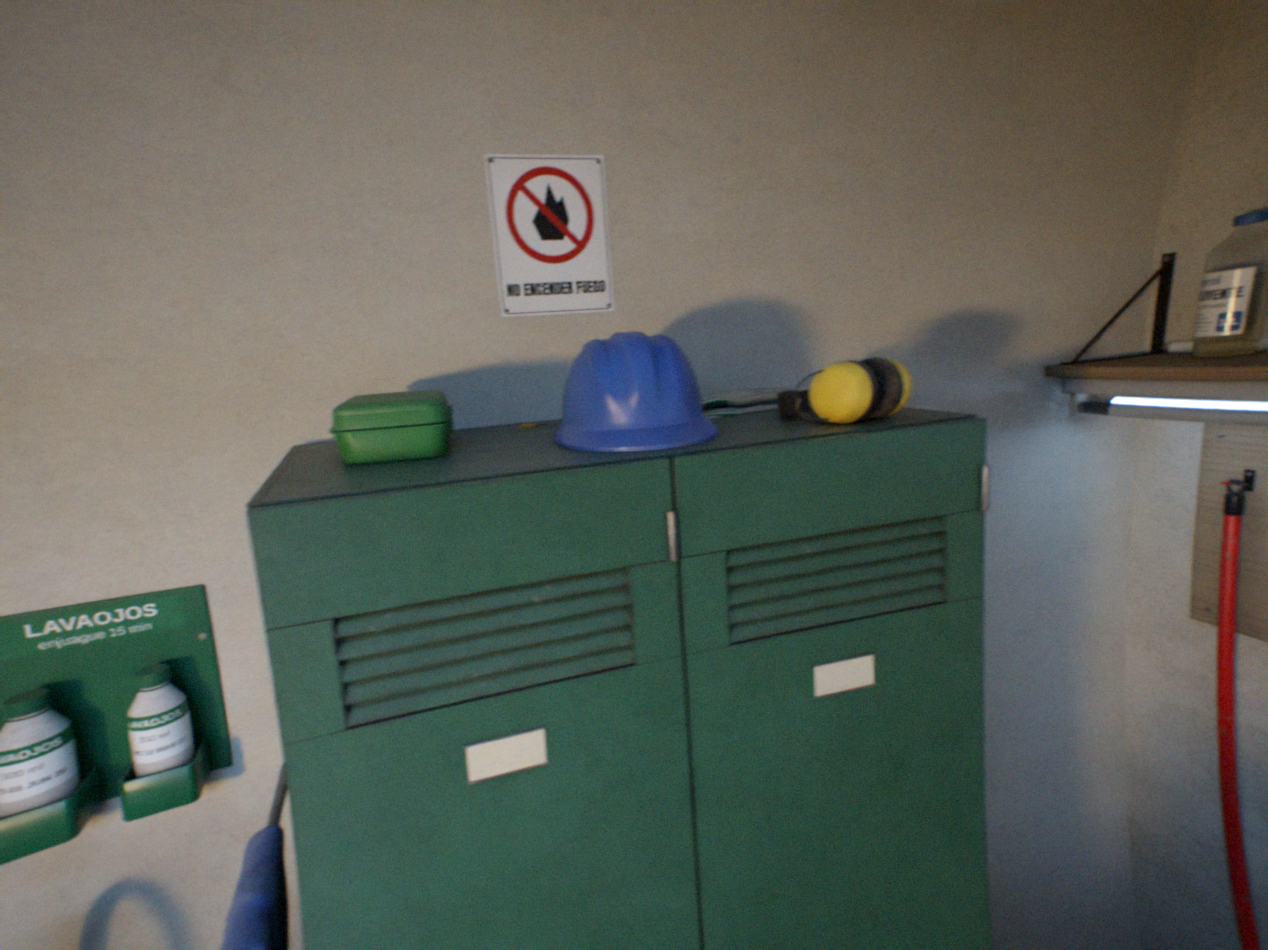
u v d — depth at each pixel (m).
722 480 0.896
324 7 1.139
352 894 0.834
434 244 1.231
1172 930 1.929
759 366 1.450
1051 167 1.582
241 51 1.117
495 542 0.820
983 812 1.110
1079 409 1.625
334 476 0.882
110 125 1.088
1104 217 1.643
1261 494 1.563
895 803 1.058
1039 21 1.515
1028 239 1.595
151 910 1.268
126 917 1.259
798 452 0.922
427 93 1.195
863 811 1.043
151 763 1.153
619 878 0.937
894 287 1.515
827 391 0.999
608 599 0.880
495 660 0.849
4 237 1.076
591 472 0.842
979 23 1.477
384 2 1.161
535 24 1.229
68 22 1.068
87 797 1.163
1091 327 1.684
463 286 1.255
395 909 0.852
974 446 1.004
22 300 1.089
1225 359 1.453
